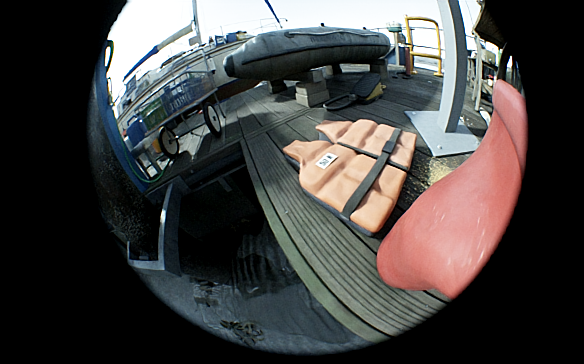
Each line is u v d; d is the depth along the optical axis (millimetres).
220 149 813
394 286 113
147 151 568
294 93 1575
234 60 684
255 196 1507
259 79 843
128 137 474
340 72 2253
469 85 1070
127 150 394
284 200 431
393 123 679
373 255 222
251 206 1281
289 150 554
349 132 550
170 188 581
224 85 3186
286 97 1499
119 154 290
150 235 235
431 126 549
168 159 863
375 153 427
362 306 105
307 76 1019
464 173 88
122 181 193
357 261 221
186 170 699
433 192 121
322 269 222
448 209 76
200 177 736
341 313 100
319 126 676
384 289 128
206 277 460
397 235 143
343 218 314
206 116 805
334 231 310
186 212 869
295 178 509
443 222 70
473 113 520
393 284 110
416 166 407
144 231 206
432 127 540
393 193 292
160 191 575
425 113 665
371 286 149
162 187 584
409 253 85
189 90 628
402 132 476
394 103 888
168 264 166
